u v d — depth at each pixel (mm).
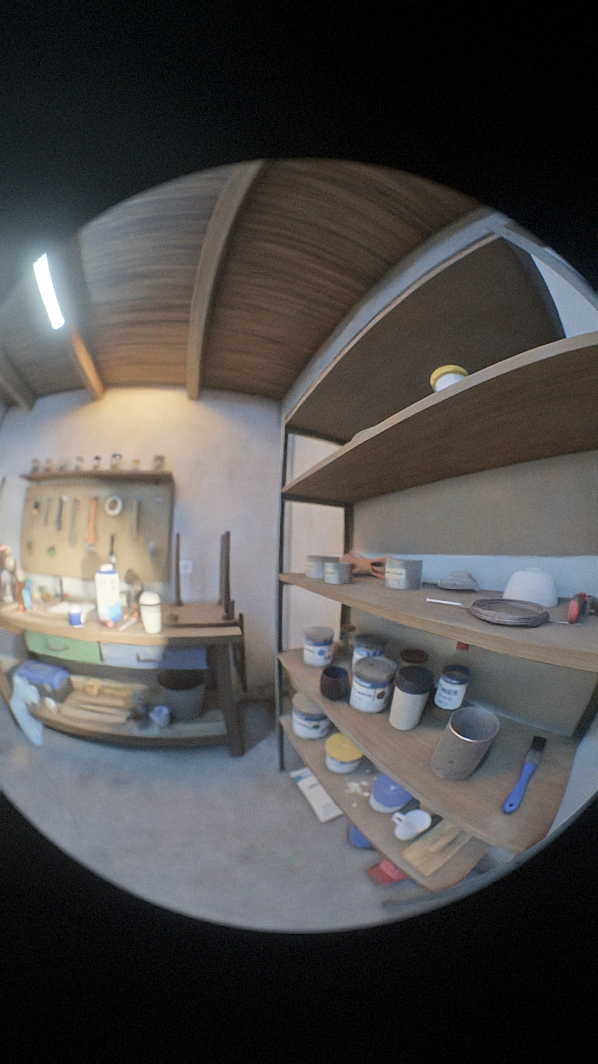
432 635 556
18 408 504
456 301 176
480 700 361
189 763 719
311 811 507
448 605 311
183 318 641
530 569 251
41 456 756
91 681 844
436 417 266
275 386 1377
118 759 531
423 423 291
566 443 175
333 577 591
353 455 454
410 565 487
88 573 971
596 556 158
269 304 653
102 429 999
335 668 567
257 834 350
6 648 495
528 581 236
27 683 417
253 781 687
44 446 759
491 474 404
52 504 828
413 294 201
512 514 360
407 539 678
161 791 457
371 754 294
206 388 1330
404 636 656
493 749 197
